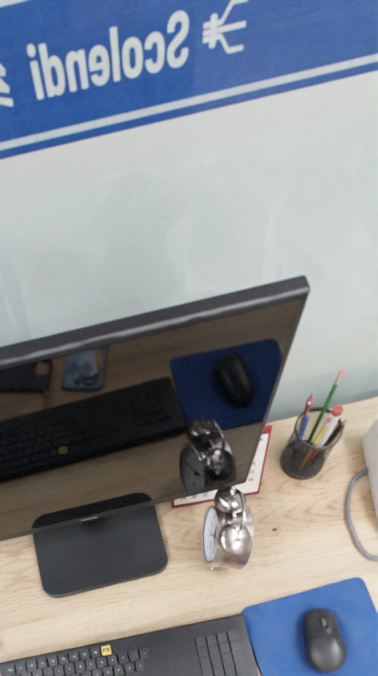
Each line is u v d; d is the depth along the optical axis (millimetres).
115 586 778
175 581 774
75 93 389
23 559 799
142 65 382
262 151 462
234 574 772
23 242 492
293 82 415
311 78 415
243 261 572
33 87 379
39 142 414
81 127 411
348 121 454
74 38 358
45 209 467
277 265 588
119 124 415
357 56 408
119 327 386
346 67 414
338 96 433
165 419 506
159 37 368
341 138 467
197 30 369
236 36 378
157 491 658
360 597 746
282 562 772
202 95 409
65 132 412
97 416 475
